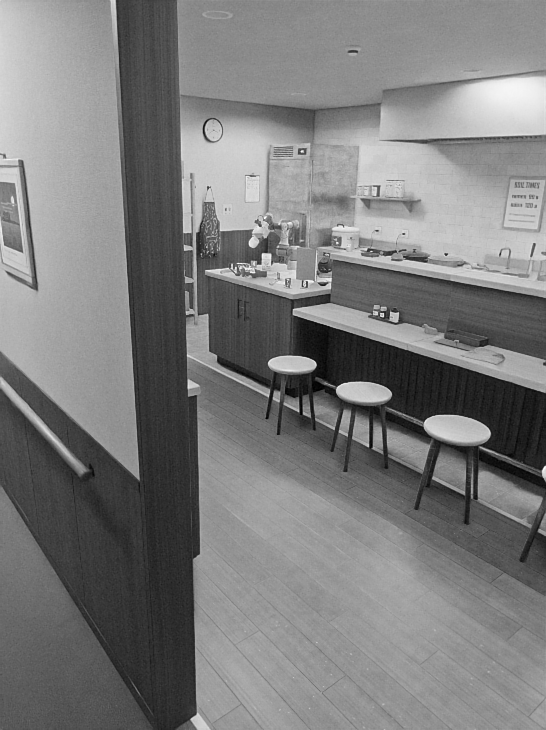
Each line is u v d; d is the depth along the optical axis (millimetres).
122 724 1791
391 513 2940
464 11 2741
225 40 3460
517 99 4373
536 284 3135
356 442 3709
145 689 1773
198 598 2326
